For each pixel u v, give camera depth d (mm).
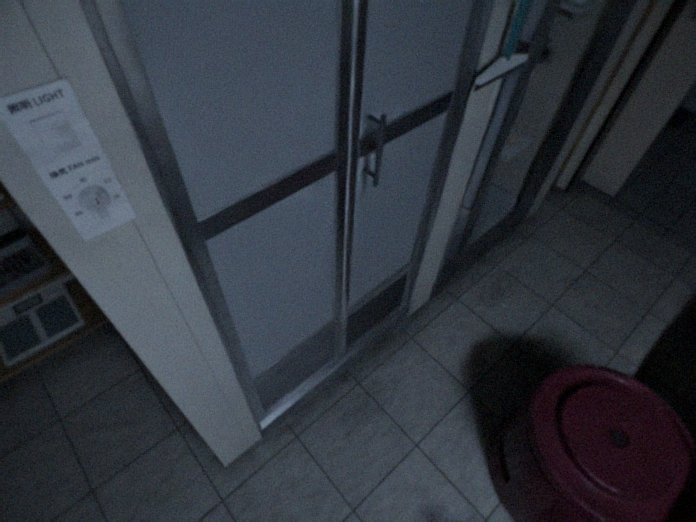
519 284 1934
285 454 1443
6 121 410
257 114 645
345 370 1641
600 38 1497
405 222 1253
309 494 1368
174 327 787
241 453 1437
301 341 1263
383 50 747
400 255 1384
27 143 433
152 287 687
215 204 698
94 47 429
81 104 452
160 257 659
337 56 678
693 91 2852
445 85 951
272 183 751
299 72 651
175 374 882
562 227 2176
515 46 1004
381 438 1486
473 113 1080
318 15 612
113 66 446
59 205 502
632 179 2441
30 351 1536
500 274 1968
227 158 657
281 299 1034
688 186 2401
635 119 2046
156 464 1411
